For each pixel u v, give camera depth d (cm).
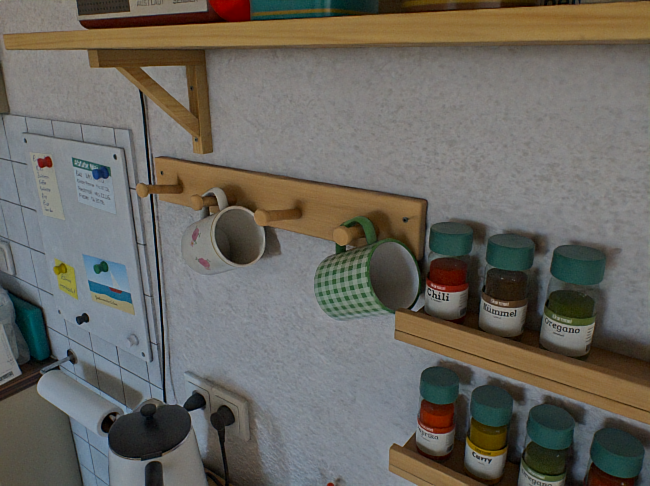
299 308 74.5
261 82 67.1
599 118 45.8
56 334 124.4
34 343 125.0
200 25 43.4
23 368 124.1
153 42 47.3
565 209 49.6
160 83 78.6
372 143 60.0
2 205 122.1
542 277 52.7
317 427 79.4
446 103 53.6
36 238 116.3
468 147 53.5
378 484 75.1
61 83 94.5
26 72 100.6
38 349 125.5
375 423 72.1
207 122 74.1
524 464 53.9
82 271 105.9
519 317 50.3
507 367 48.4
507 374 48.5
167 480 74.5
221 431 89.7
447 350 51.7
